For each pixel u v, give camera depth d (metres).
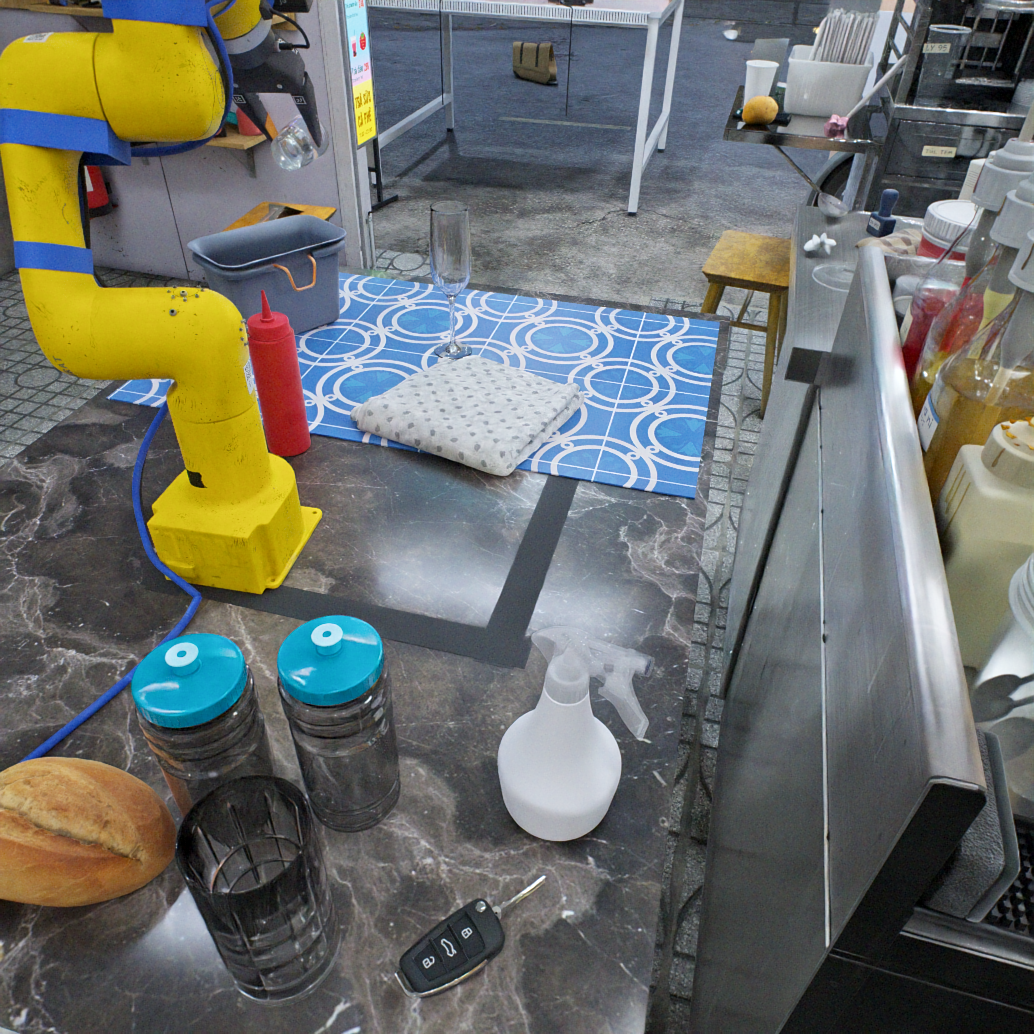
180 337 0.688
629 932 0.565
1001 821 0.446
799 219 1.434
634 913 0.576
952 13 2.020
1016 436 0.536
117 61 0.635
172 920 0.563
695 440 1.052
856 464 0.729
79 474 0.963
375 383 1.144
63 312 0.675
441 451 0.992
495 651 0.763
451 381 1.090
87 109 0.647
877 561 0.585
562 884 0.591
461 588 0.829
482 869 0.598
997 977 0.475
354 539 0.884
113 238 3.201
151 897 0.575
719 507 2.160
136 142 0.722
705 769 1.528
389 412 1.023
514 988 0.535
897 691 0.477
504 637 0.778
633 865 0.603
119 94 0.642
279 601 0.807
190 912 0.568
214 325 0.695
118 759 0.662
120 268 3.281
